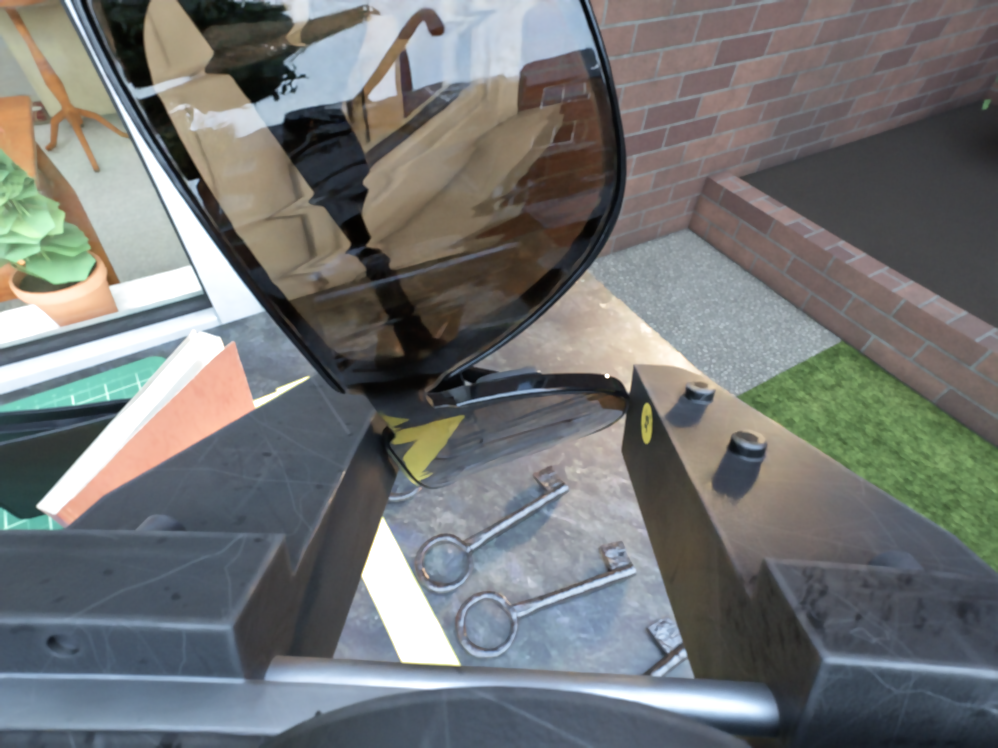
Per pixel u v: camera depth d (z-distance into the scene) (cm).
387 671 5.9
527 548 40.3
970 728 5.2
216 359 27.9
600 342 55.5
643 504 11.4
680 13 138.5
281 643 6.2
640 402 12.0
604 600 37.9
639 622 37.0
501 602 36.8
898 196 197.4
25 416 36.1
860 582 5.8
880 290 153.4
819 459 9.2
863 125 223.1
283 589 6.2
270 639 5.9
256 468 8.5
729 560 7.0
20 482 36.9
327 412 10.3
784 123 193.9
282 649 6.3
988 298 158.4
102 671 5.4
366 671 5.9
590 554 40.2
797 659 5.3
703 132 174.5
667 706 5.7
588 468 45.2
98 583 5.5
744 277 188.1
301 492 8.0
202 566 5.7
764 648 6.0
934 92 234.7
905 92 222.4
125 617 5.1
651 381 11.9
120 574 5.6
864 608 5.5
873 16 179.3
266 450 9.0
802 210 187.8
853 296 160.6
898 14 185.4
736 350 163.1
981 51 231.3
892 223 184.5
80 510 22.6
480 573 38.8
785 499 8.2
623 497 43.5
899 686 5.0
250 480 8.2
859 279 157.4
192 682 5.3
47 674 5.4
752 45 159.4
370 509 10.2
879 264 159.2
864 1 172.0
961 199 197.4
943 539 7.5
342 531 8.5
